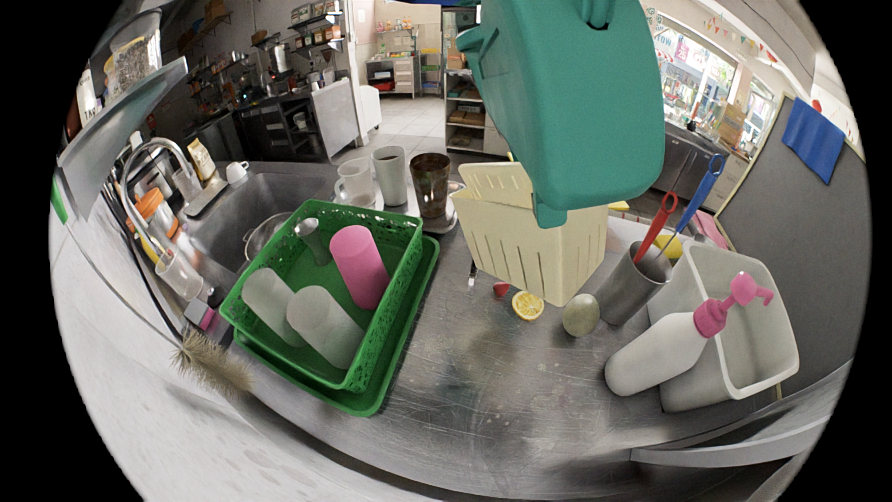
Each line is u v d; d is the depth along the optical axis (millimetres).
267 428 189
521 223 177
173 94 1847
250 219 788
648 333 229
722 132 1572
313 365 292
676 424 212
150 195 386
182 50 1362
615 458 202
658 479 154
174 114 2061
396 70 3800
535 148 57
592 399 272
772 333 182
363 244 297
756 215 381
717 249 280
